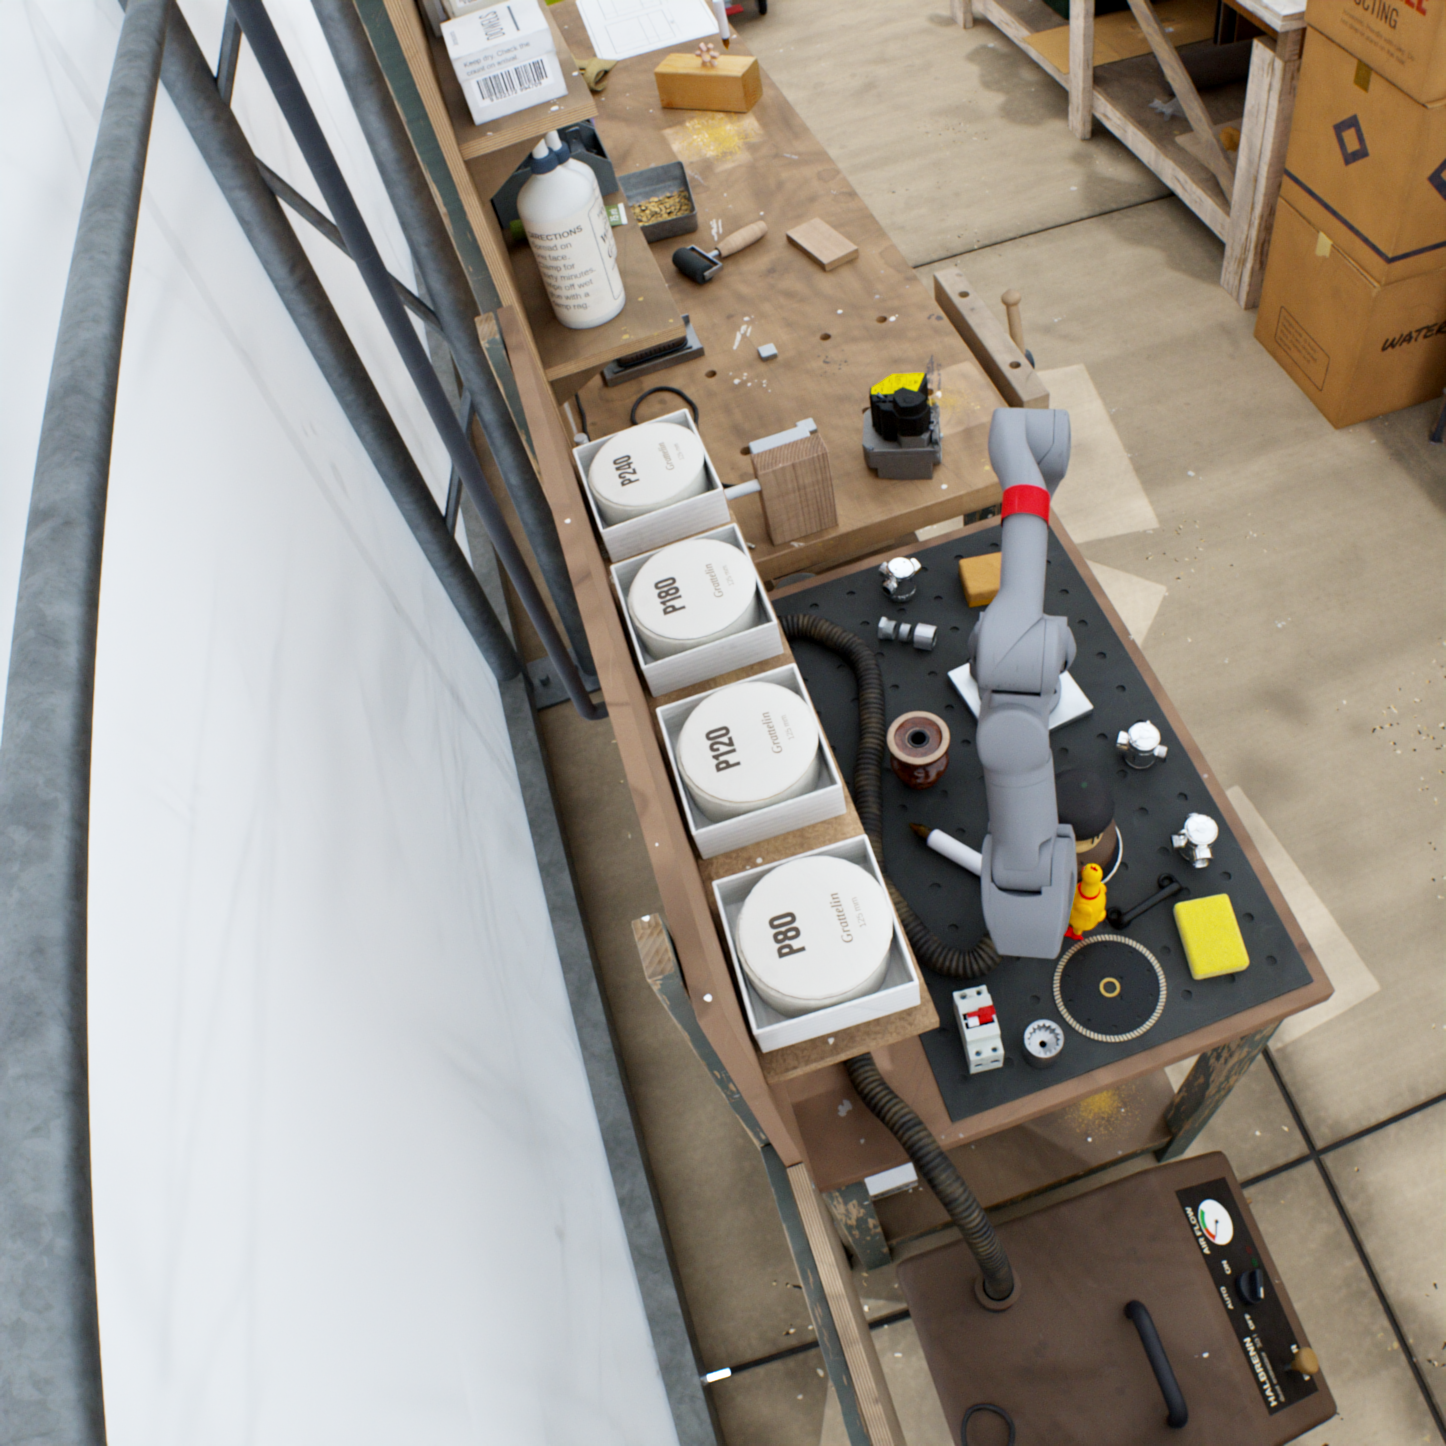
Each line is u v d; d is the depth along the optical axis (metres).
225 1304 0.739
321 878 1.213
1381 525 2.587
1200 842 1.307
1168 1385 1.250
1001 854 1.119
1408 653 2.401
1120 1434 1.278
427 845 1.688
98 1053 0.706
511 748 2.642
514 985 1.912
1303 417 2.799
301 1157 0.937
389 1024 1.262
